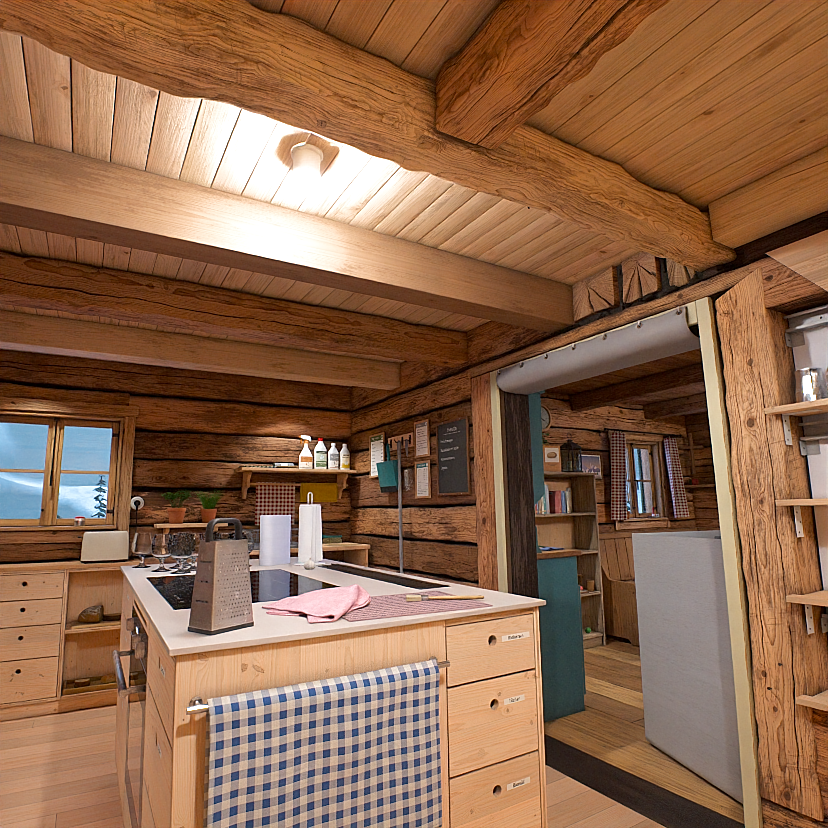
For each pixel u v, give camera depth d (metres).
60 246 2.091
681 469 5.846
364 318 2.883
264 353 3.409
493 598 1.480
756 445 1.757
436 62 1.256
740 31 1.165
